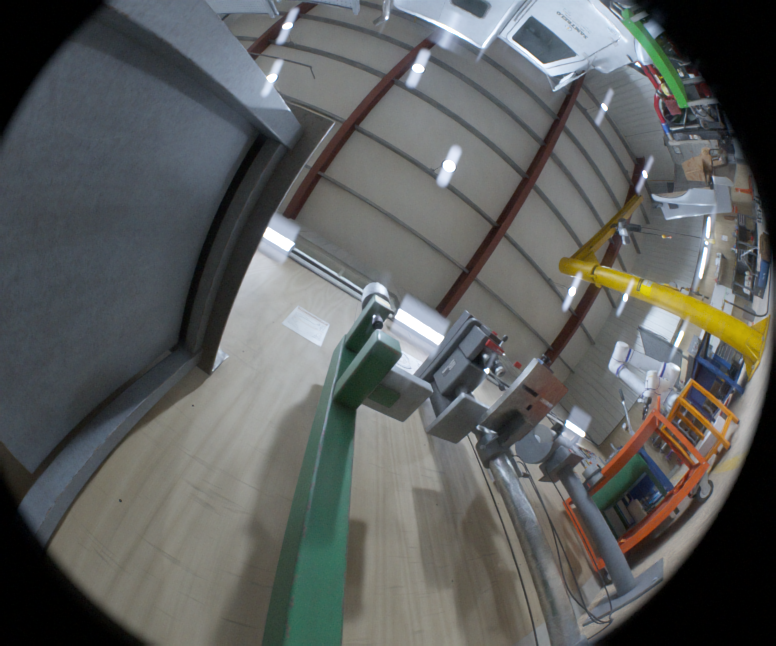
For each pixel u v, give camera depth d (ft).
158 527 0.509
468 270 15.978
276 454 1.595
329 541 0.726
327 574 0.547
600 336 17.573
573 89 9.363
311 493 0.952
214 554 0.600
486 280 16.480
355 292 7.841
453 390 3.333
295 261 6.611
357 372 1.655
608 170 12.273
